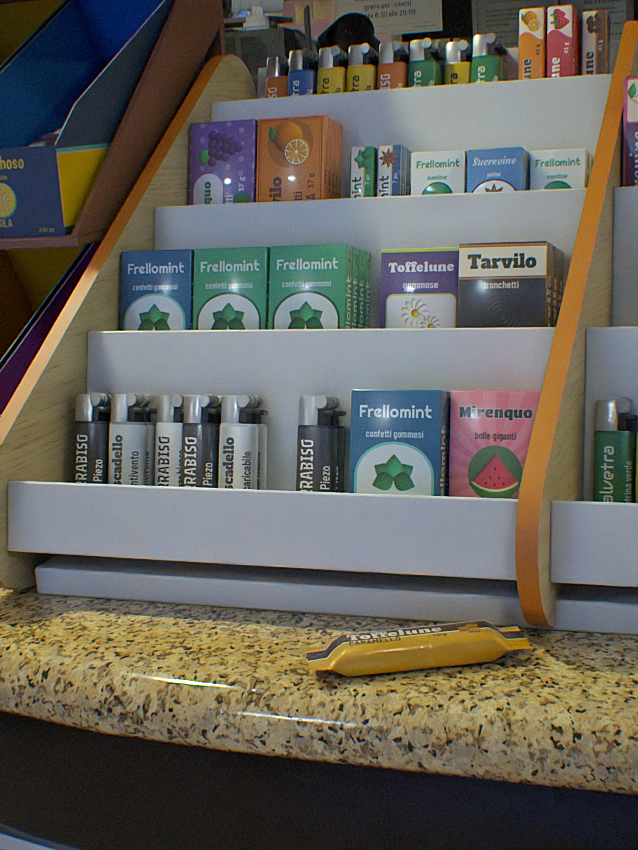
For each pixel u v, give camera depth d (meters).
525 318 0.890
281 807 0.754
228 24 4.006
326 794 0.742
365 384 0.887
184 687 0.743
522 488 0.734
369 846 0.740
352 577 0.828
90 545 0.851
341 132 1.091
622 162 0.961
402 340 0.878
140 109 1.072
